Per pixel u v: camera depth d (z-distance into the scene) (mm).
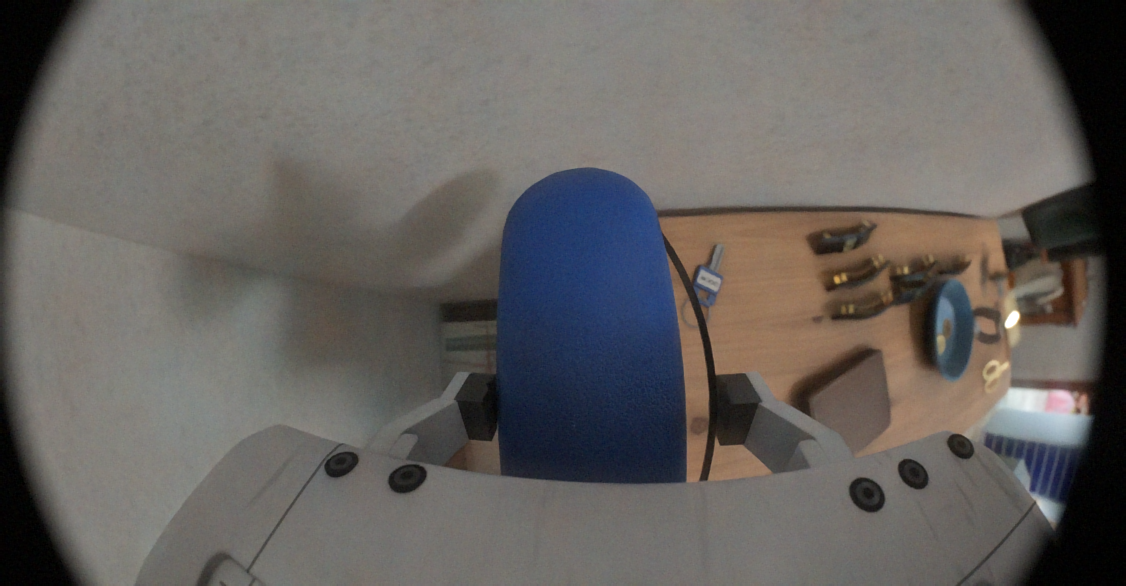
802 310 238
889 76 83
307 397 399
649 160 190
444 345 921
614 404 81
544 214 101
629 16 84
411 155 159
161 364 177
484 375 103
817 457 53
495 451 1012
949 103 79
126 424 120
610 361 84
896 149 143
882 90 94
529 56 101
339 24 70
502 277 105
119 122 50
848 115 122
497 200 237
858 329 232
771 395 77
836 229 243
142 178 91
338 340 495
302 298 416
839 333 233
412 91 111
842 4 58
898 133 125
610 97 128
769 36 84
